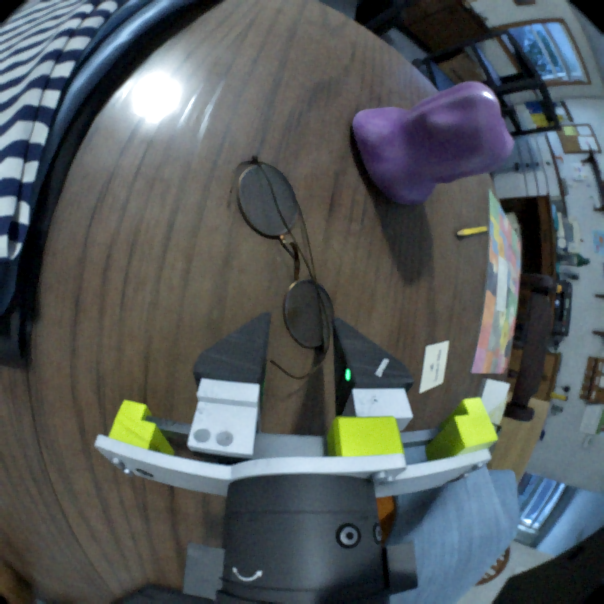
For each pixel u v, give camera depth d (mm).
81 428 104
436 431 101
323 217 170
